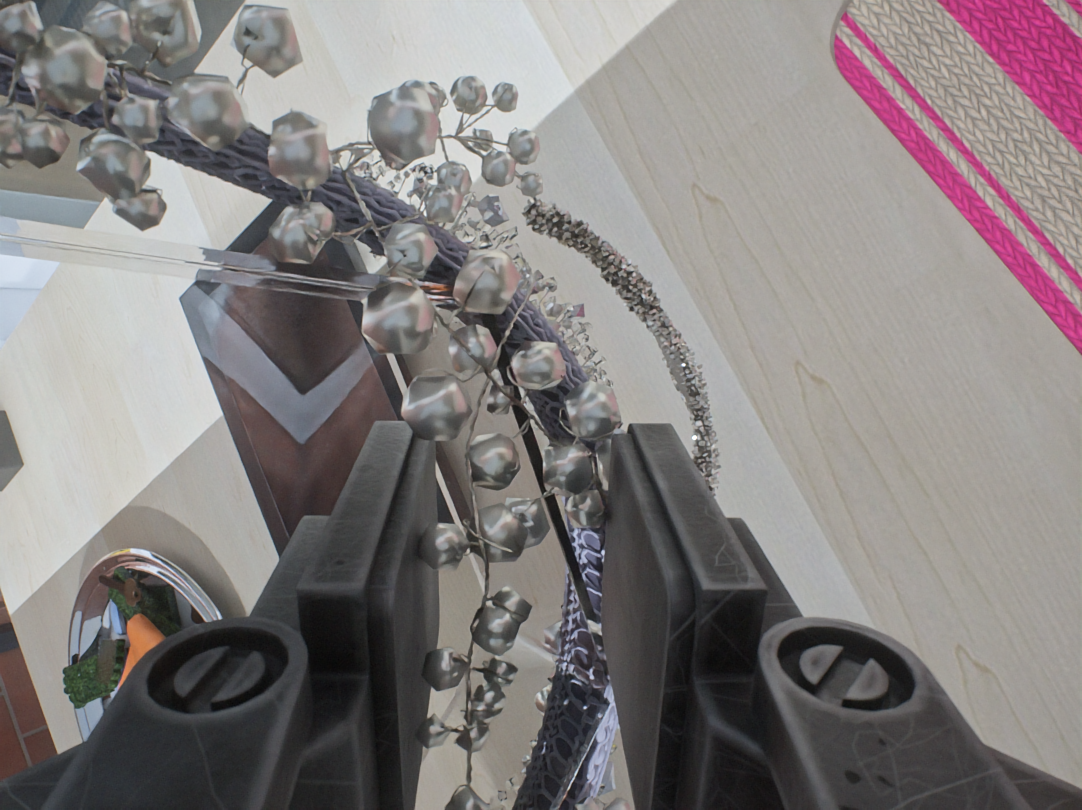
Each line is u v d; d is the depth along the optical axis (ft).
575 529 0.400
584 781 0.385
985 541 1.070
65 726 2.632
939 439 1.090
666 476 0.255
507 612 0.275
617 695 0.288
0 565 2.784
